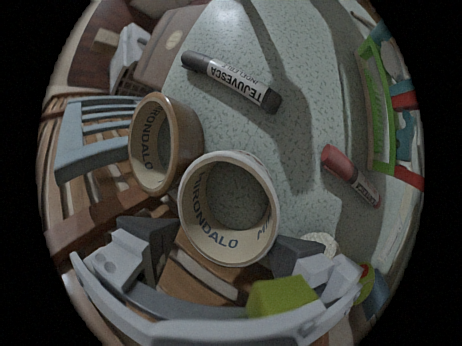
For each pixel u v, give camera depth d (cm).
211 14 11.1
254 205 13.0
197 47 12.3
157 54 28.8
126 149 15.4
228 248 10.9
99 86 79.2
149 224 5.9
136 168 11.6
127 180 26.9
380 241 7.1
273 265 7.5
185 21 24.7
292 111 10.7
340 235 10.3
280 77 10.5
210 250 10.2
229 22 10.8
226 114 12.6
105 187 19.6
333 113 9.4
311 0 6.4
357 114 8.2
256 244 9.7
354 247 9.5
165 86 14.3
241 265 8.9
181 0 67.1
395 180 5.7
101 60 61.3
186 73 13.2
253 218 13.2
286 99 10.7
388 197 6.6
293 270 5.2
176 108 9.4
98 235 11.0
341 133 9.3
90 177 19.8
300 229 11.8
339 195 10.1
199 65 10.8
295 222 11.9
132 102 36.9
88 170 8.7
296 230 12.0
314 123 10.2
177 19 25.3
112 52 42.3
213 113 12.9
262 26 9.9
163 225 6.8
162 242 6.2
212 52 12.0
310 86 9.8
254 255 8.6
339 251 6.8
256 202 12.9
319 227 11.1
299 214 11.7
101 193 17.7
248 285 21.9
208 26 11.5
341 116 9.1
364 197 7.9
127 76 48.2
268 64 10.6
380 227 7.4
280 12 8.7
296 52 9.5
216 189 13.9
